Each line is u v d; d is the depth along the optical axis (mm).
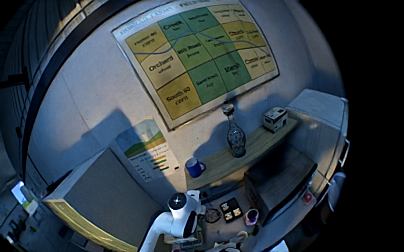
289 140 490
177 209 300
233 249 191
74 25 388
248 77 469
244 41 385
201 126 612
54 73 511
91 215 325
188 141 651
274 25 240
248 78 471
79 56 494
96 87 571
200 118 597
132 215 534
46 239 1317
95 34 441
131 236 419
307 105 267
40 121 697
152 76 526
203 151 667
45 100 614
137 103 593
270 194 341
